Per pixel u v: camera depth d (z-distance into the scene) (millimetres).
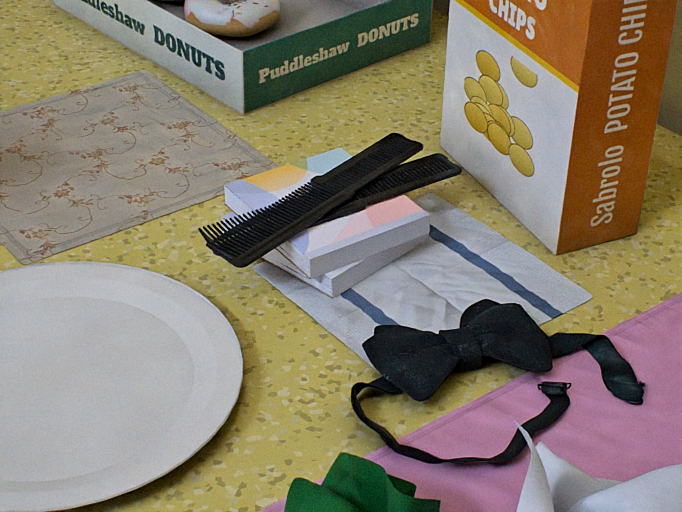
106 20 1160
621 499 569
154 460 693
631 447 724
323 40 1071
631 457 717
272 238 826
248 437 726
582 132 833
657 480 576
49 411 734
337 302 834
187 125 1030
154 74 1107
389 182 893
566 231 876
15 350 780
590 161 851
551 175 866
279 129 1029
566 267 874
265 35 1174
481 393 762
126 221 910
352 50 1101
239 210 881
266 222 841
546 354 777
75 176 960
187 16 1156
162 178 960
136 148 997
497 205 939
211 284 850
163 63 1112
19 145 998
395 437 729
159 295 820
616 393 757
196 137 1014
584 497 610
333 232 845
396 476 701
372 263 857
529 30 849
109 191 943
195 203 932
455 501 686
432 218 920
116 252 879
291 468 706
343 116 1049
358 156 914
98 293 827
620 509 567
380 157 915
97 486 676
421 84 1100
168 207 926
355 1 1225
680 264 880
